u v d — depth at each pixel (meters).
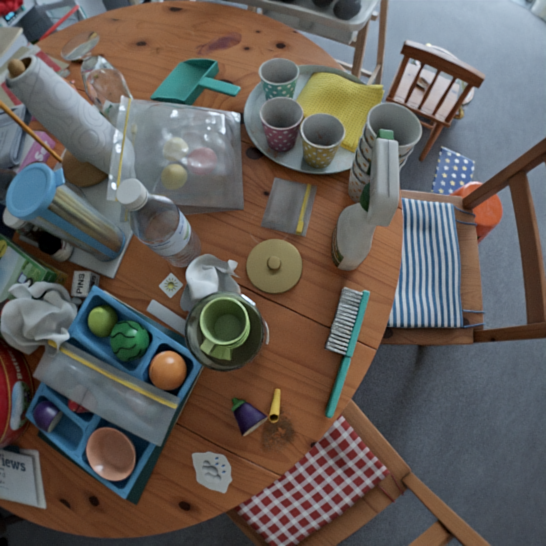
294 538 0.659
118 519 0.427
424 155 1.365
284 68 0.538
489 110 1.496
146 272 0.519
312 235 0.530
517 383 1.186
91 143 0.457
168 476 0.447
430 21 1.663
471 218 0.869
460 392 1.186
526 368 1.199
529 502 1.060
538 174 1.410
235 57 0.623
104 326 0.463
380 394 1.192
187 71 0.612
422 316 0.776
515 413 1.157
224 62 0.620
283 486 0.702
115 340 0.422
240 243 0.528
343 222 0.441
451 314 0.777
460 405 1.174
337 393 0.455
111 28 0.665
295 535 0.661
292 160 0.557
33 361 0.485
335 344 0.492
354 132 0.562
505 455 1.118
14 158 0.502
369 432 0.747
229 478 0.447
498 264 1.302
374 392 1.194
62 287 0.465
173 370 0.426
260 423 0.447
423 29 1.640
